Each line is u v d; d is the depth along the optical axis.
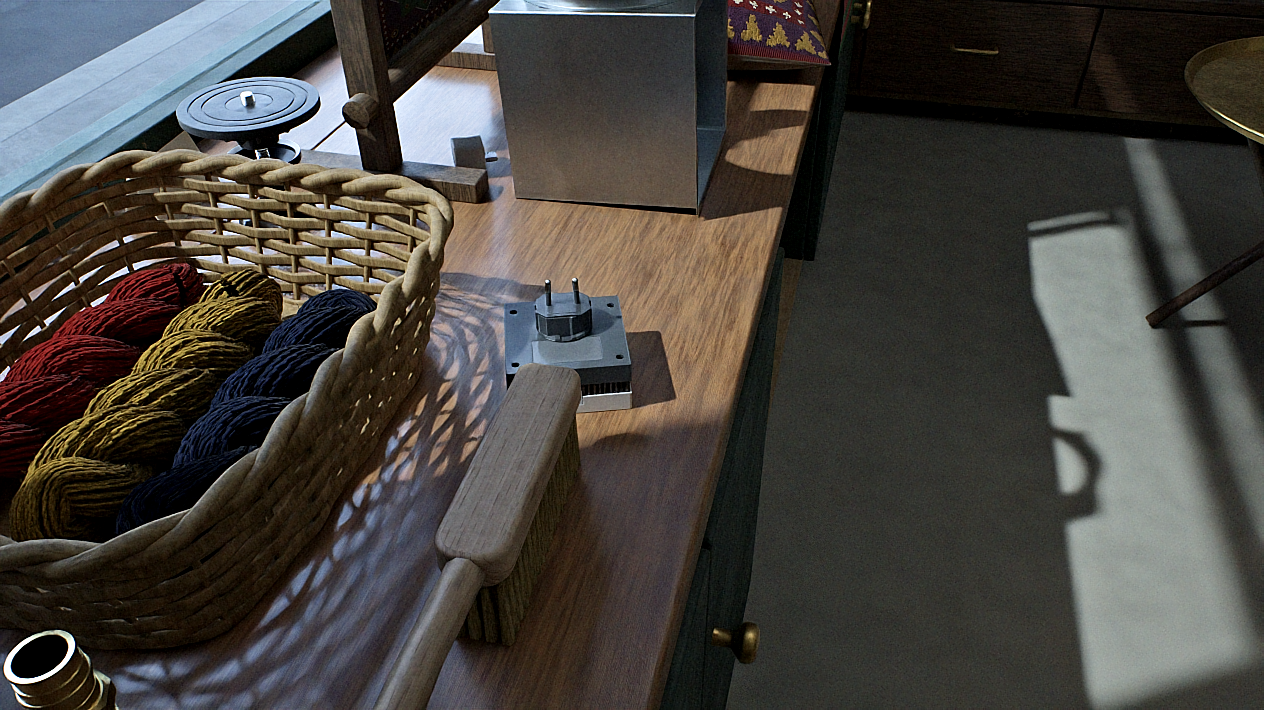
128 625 0.454
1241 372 1.581
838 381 1.567
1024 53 2.194
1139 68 2.155
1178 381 1.563
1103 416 1.496
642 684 0.473
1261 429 1.471
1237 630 1.183
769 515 1.336
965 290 1.775
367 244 0.689
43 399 0.562
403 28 0.898
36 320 0.655
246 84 0.789
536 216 0.840
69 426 0.535
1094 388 1.550
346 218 0.687
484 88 1.066
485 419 0.629
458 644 0.492
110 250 0.700
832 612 1.206
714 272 0.768
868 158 2.204
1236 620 1.195
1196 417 1.494
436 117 1.006
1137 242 1.906
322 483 0.572
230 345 0.608
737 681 1.129
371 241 0.691
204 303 0.626
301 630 0.499
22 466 0.546
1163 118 2.223
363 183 0.663
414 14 0.915
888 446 1.445
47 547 0.401
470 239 0.810
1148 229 1.946
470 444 0.610
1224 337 1.657
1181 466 1.409
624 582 0.523
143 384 0.561
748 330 0.706
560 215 0.841
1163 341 1.649
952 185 2.099
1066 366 1.595
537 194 0.858
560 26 0.759
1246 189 2.076
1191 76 1.482
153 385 0.562
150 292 0.650
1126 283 1.791
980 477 1.392
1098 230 1.943
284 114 0.742
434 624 0.412
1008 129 2.322
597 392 0.639
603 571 0.529
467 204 0.858
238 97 0.769
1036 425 1.481
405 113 1.014
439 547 0.450
